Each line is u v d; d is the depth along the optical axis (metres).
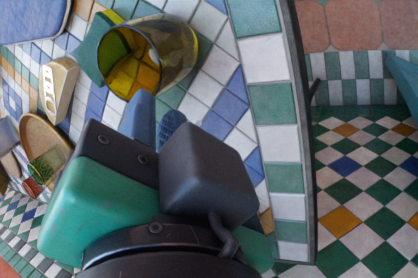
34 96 0.476
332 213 0.545
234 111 0.311
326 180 0.643
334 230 0.504
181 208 0.071
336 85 0.949
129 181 0.073
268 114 0.294
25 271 0.576
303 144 0.297
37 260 0.612
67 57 0.374
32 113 0.480
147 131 0.116
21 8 0.329
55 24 0.319
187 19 0.270
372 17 0.755
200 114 0.332
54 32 0.331
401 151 0.643
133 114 0.122
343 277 0.404
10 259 0.630
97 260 0.060
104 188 0.064
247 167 0.347
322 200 0.588
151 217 0.069
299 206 0.347
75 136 0.476
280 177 0.335
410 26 0.704
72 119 0.453
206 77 0.300
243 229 0.095
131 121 0.119
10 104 0.552
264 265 0.091
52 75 0.369
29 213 0.847
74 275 0.552
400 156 0.628
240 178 0.082
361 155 0.685
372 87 0.889
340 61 0.895
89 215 0.060
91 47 0.308
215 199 0.071
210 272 0.054
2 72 0.497
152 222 0.064
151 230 0.062
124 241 0.060
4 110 0.590
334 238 0.487
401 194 0.518
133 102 0.141
